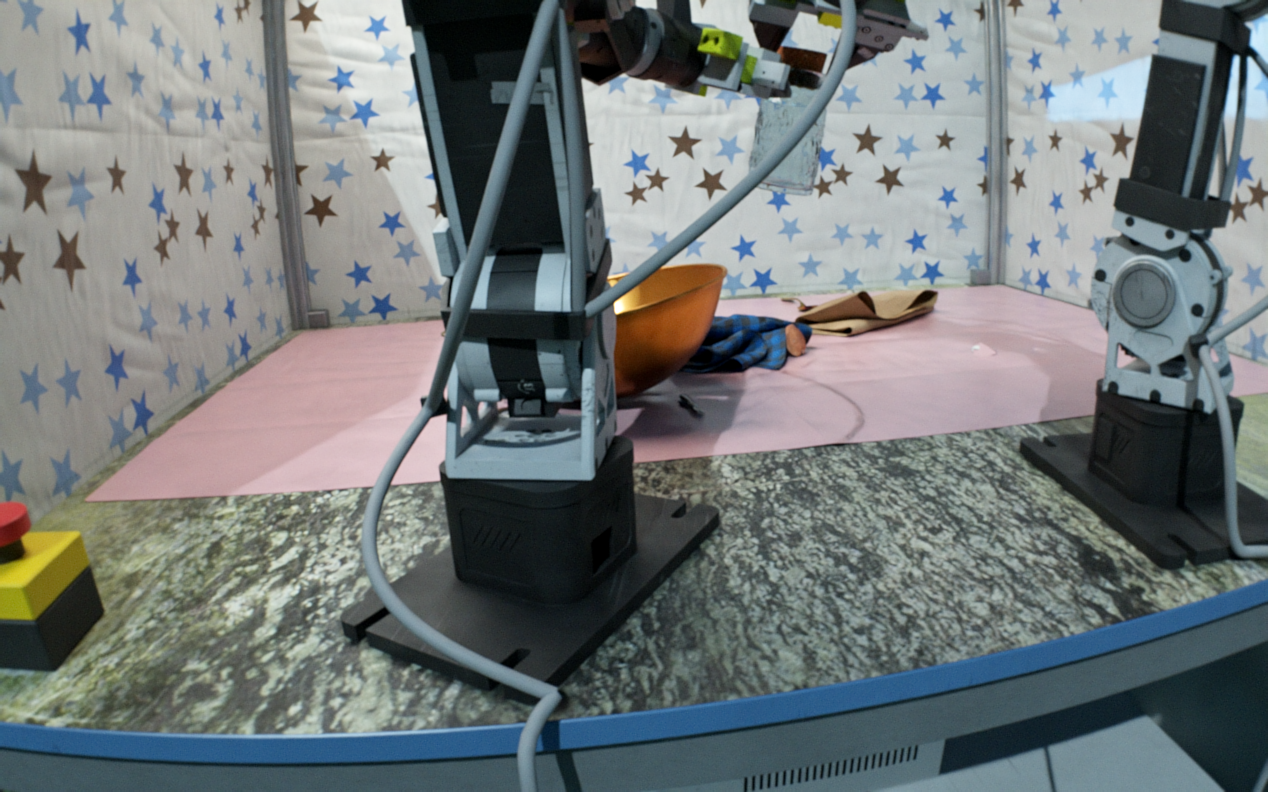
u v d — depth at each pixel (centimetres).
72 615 36.8
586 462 38.8
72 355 60.5
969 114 134.1
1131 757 93.1
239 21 102.5
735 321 92.5
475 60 34.1
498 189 29.5
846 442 63.6
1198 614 36.6
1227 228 84.3
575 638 36.9
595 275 39.6
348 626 38.5
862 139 133.0
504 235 39.0
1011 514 49.0
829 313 105.0
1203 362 40.8
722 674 35.2
